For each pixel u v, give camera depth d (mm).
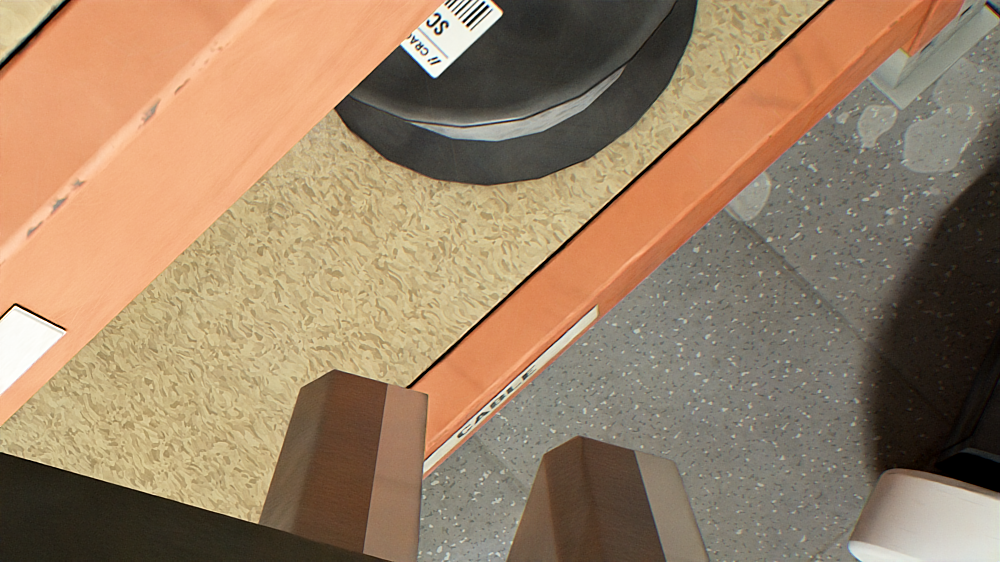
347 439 119
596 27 807
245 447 959
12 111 361
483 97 818
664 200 909
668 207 908
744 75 904
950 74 1066
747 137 901
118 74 356
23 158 360
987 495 879
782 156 1088
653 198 911
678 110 911
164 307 976
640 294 1104
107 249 393
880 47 911
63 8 361
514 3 817
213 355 967
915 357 1060
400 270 943
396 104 828
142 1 355
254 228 965
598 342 1109
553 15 813
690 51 912
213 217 424
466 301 933
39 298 389
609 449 131
